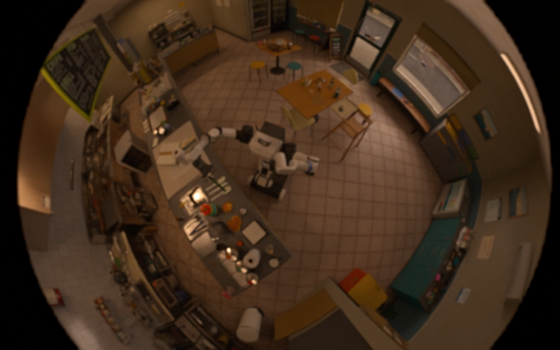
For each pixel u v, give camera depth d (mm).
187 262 2060
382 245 2266
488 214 1068
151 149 1617
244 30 3157
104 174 1508
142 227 1824
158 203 2277
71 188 743
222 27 3720
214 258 1352
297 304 1802
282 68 3175
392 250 2243
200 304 1864
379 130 2853
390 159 2692
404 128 2942
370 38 2313
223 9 2751
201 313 1658
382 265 2170
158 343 690
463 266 1080
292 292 2040
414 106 2622
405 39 1646
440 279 1238
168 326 1017
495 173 1135
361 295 1653
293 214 2363
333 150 2664
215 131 1109
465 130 1667
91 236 913
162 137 1666
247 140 1324
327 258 2204
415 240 2287
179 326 1043
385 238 2299
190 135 1662
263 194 2420
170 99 1822
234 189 1542
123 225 1368
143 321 835
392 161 2684
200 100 2866
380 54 2465
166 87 1912
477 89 898
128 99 2967
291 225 2320
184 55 2638
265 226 1465
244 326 1391
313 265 2170
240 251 1347
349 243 2272
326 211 2393
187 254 2097
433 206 2483
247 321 1518
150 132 1683
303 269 2149
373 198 2476
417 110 2598
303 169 993
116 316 524
